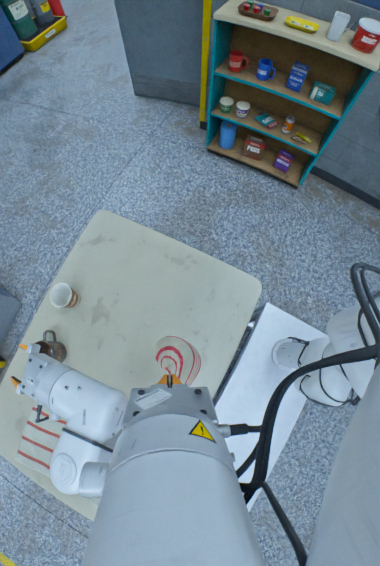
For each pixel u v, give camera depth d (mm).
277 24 814
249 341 855
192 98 1892
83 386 291
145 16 1311
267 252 1582
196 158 1795
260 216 1653
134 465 87
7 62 2224
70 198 1711
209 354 708
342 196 1715
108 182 1742
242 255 1576
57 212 1681
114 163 1793
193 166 1772
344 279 1532
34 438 632
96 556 55
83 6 2747
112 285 764
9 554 1061
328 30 814
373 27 692
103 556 53
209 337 721
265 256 1574
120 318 736
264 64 1019
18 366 692
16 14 2054
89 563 54
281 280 1532
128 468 87
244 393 807
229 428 153
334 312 1473
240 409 792
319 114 1279
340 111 1057
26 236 1633
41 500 1162
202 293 756
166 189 1714
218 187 1717
